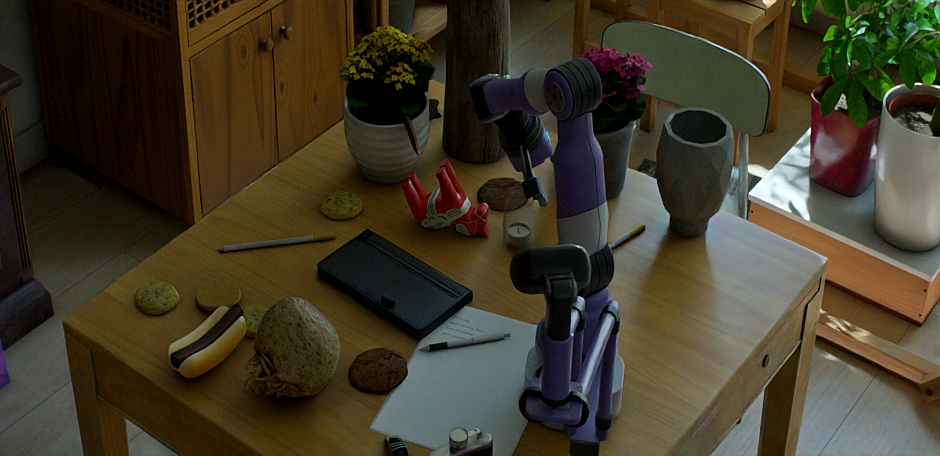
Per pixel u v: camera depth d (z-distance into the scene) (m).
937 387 3.328
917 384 3.412
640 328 2.347
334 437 2.154
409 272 2.420
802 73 4.413
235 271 2.448
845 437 3.290
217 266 2.457
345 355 2.292
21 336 3.518
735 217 2.577
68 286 3.677
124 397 2.325
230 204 2.591
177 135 3.663
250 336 2.317
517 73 4.478
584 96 1.978
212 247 2.497
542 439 2.155
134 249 3.797
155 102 3.668
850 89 3.597
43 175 4.048
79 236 3.836
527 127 2.289
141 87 3.682
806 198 3.742
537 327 2.182
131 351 2.291
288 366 2.147
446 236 2.527
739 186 3.019
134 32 3.612
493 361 2.284
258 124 3.839
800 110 4.342
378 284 2.395
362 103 2.565
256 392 2.225
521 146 2.247
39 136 4.064
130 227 3.869
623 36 3.015
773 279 2.445
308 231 2.534
